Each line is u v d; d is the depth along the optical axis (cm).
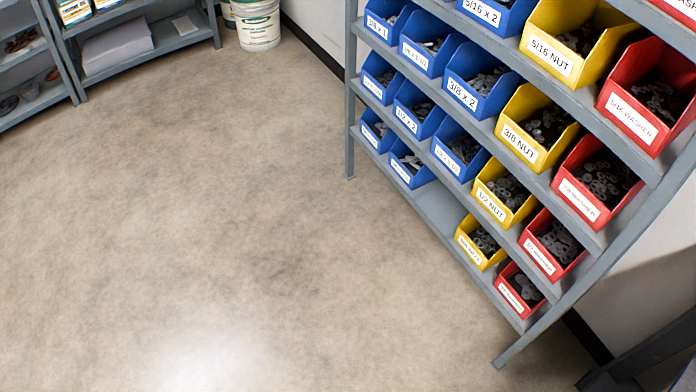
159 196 167.8
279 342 130.2
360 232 159.1
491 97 86.4
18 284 134.0
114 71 211.5
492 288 112.0
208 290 141.2
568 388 118.2
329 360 126.9
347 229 159.9
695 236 76.3
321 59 232.0
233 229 158.4
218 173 176.9
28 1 178.9
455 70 95.8
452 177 109.2
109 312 132.0
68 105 210.9
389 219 163.3
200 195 168.8
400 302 140.7
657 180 53.3
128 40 211.3
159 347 125.6
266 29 229.6
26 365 112.5
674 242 82.8
